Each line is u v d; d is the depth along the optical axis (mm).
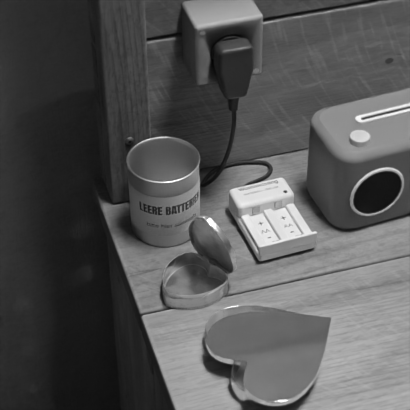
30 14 1218
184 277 1177
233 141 1291
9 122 1278
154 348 1109
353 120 1206
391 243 1213
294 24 1218
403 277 1176
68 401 1594
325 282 1172
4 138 1287
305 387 1039
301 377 1048
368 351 1103
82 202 1404
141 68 1162
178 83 1222
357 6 1228
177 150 1213
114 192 1250
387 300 1152
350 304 1149
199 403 1059
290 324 1095
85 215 1418
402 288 1165
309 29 1227
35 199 1360
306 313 1140
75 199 1397
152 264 1193
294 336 1084
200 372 1086
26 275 1419
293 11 1207
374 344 1110
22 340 1484
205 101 1246
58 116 1313
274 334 1086
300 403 1058
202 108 1251
